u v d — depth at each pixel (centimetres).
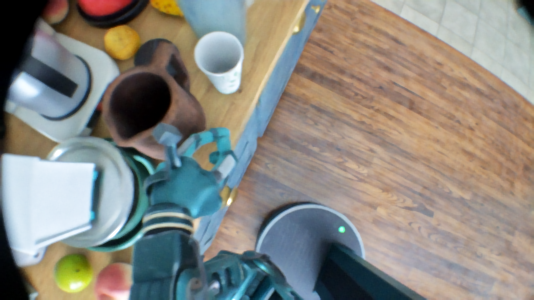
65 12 46.7
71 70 38.6
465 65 163.0
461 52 163.8
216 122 50.1
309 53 151.5
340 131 148.3
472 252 149.3
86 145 37.1
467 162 155.1
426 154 152.5
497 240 152.1
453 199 151.4
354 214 144.0
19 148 45.1
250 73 51.8
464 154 155.5
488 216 153.0
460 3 169.2
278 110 145.8
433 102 156.9
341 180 145.3
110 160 37.0
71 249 44.5
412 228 146.7
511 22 174.6
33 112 42.5
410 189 149.0
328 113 148.7
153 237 25.6
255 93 51.5
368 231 143.8
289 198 141.2
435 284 144.6
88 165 33.2
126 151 42.9
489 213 153.3
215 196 31.8
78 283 39.2
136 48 48.5
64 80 33.1
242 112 50.8
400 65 157.1
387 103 153.3
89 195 34.1
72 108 42.5
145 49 47.7
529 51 173.6
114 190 36.6
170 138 26.7
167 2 46.5
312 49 152.0
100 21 47.9
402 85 155.7
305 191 142.5
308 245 114.9
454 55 162.8
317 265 114.4
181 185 29.2
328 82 150.7
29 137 45.7
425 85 157.6
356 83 152.5
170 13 49.3
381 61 156.0
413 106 155.0
